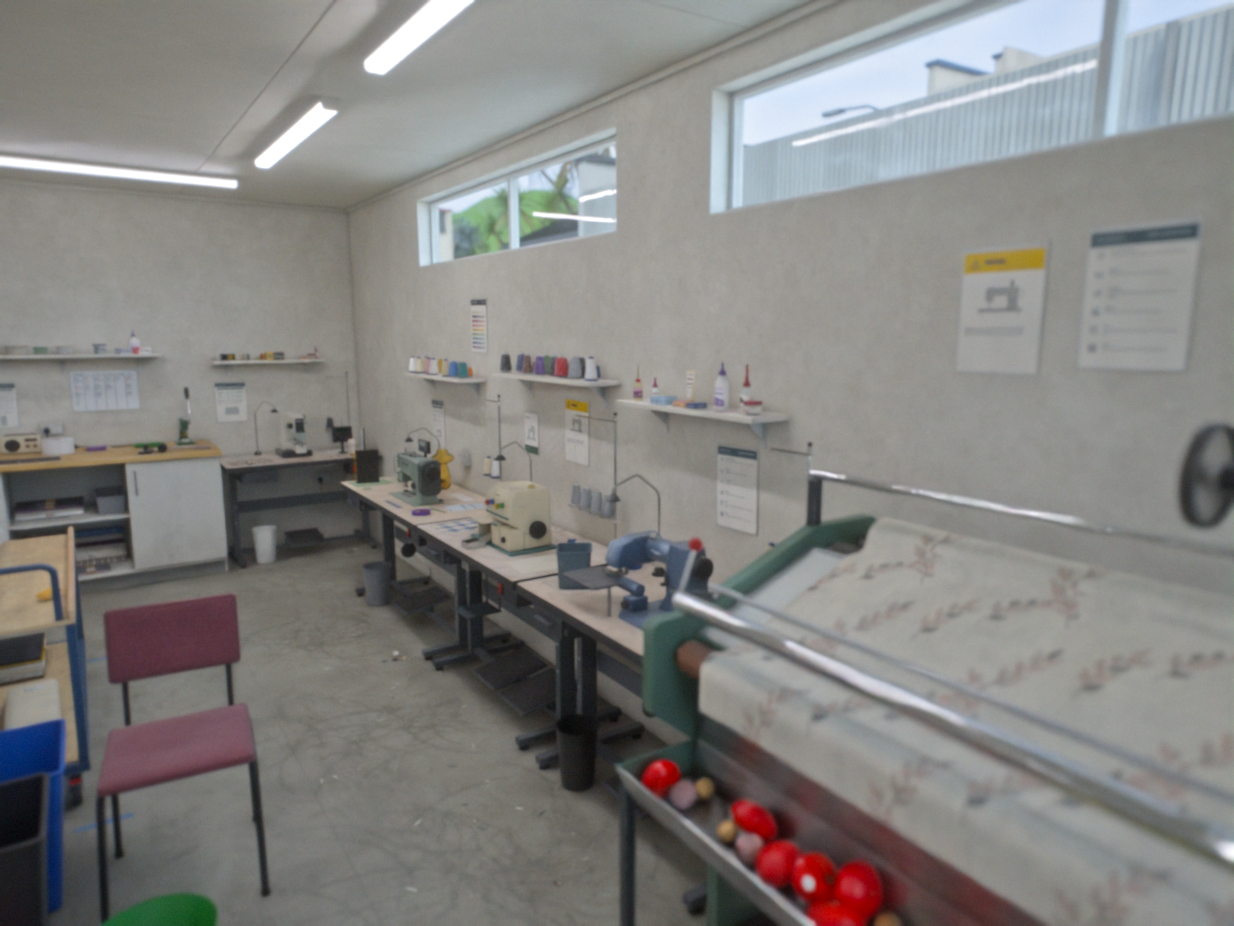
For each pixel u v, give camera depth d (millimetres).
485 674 3904
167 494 5615
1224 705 1386
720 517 3028
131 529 5559
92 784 3194
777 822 1847
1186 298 1714
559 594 3043
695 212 3002
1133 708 1436
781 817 1839
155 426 6088
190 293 6100
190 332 6132
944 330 2187
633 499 3514
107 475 5946
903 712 1424
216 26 2669
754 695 1754
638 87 3205
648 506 3424
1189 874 1161
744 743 1944
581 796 3077
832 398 2531
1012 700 1535
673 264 3138
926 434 2261
